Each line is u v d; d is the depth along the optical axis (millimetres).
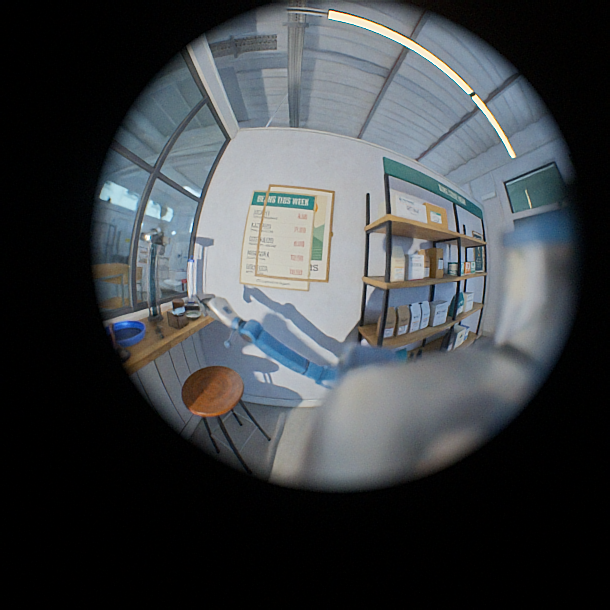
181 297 493
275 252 805
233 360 615
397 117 1492
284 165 898
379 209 910
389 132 1845
